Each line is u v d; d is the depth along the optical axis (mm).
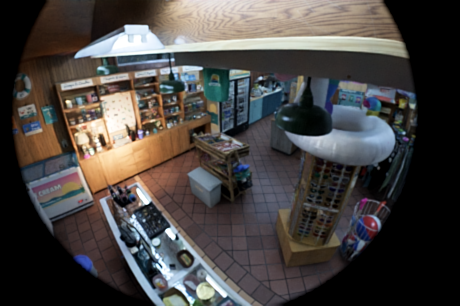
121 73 3073
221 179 2934
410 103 4913
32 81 2333
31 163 2508
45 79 2470
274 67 1000
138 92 3475
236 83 4579
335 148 1152
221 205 2882
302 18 434
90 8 1969
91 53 1175
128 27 775
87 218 2569
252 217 2632
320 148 1222
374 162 1112
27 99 2327
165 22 899
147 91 3751
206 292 920
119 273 1812
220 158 2602
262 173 3607
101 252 2054
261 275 1827
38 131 2521
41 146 2604
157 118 3812
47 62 2435
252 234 2360
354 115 1572
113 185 3327
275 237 2290
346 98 4616
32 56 2222
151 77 3739
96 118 3013
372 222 1627
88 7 1938
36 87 2397
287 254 1880
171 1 816
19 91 2204
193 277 1085
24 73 2192
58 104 2687
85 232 2319
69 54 2637
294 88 3696
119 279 1734
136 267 1166
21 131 2330
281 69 973
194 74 4495
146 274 1563
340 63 756
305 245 1779
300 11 432
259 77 6583
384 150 1073
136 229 1248
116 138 3477
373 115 1437
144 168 3671
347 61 733
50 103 2597
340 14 368
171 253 1928
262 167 3791
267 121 6159
